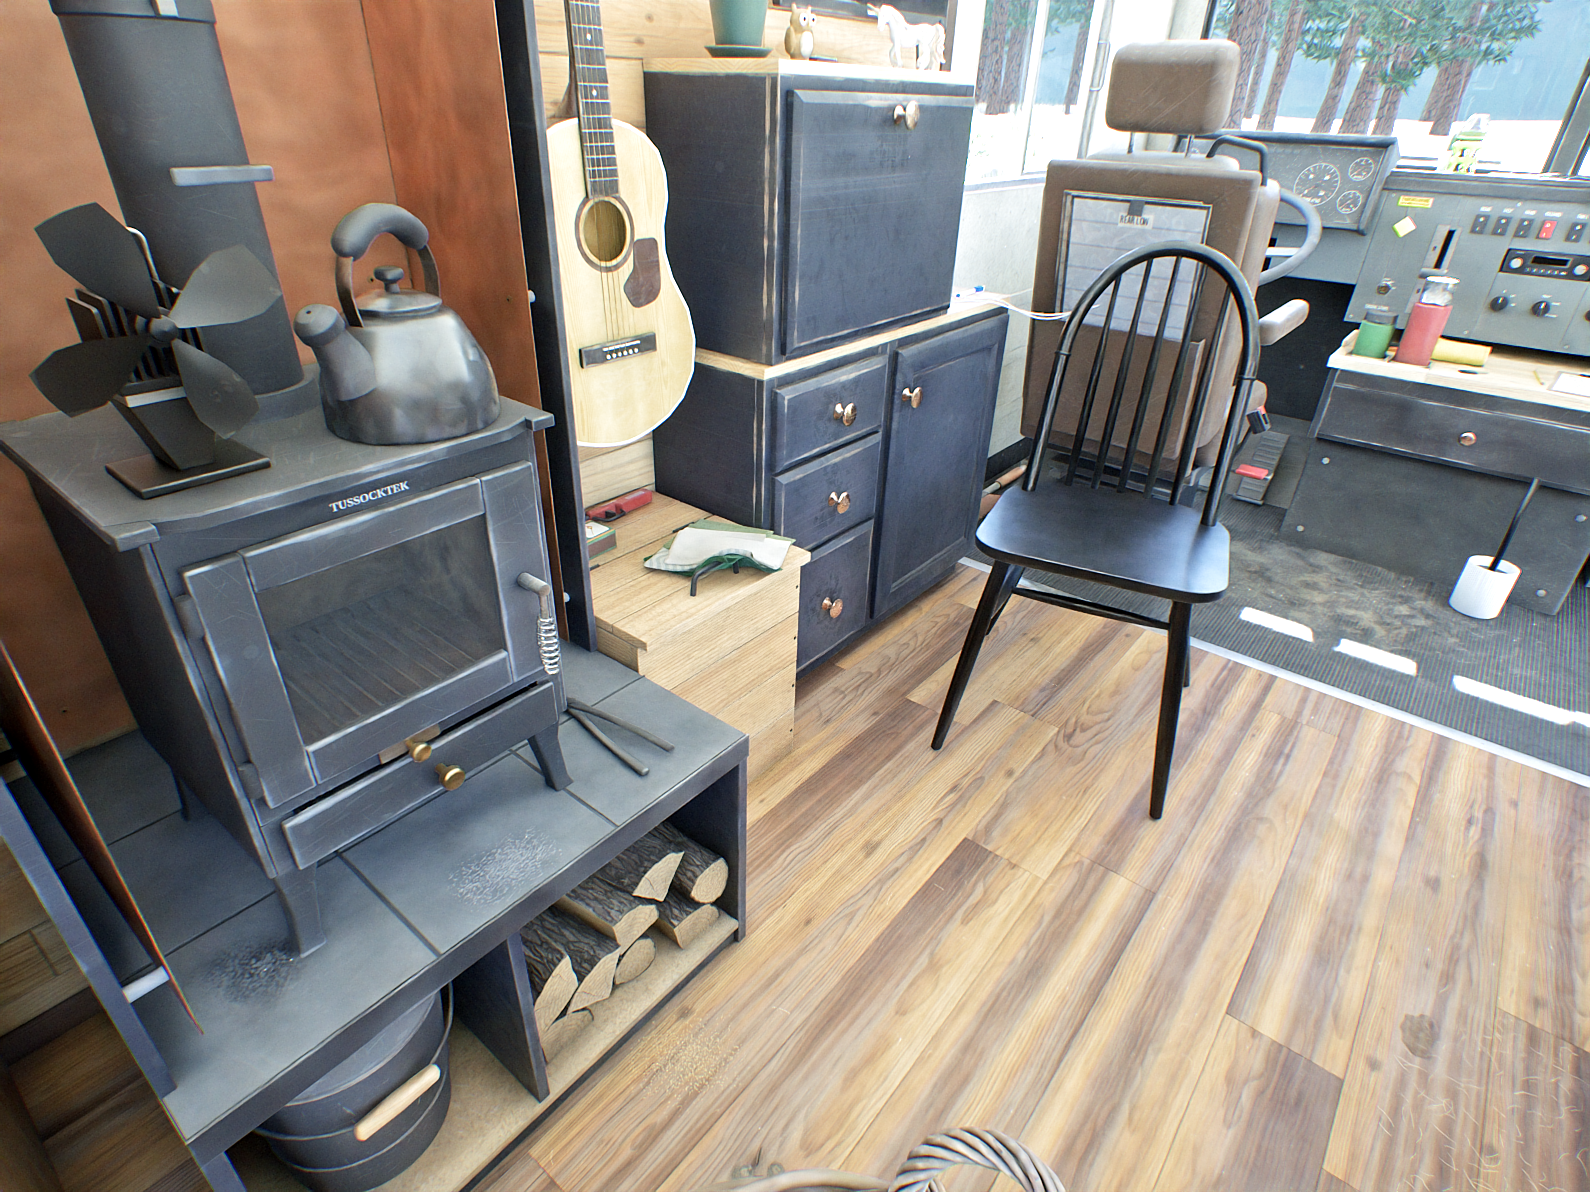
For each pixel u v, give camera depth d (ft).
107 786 3.320
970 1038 3.921
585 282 4.054
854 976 4.181
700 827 4.138
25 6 2.591
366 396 2.316
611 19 4.216
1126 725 5.942
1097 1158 3.489
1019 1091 3.717
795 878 4.696
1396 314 7.423
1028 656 6.651
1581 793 5.470
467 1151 3.290
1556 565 7.317
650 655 4.159
